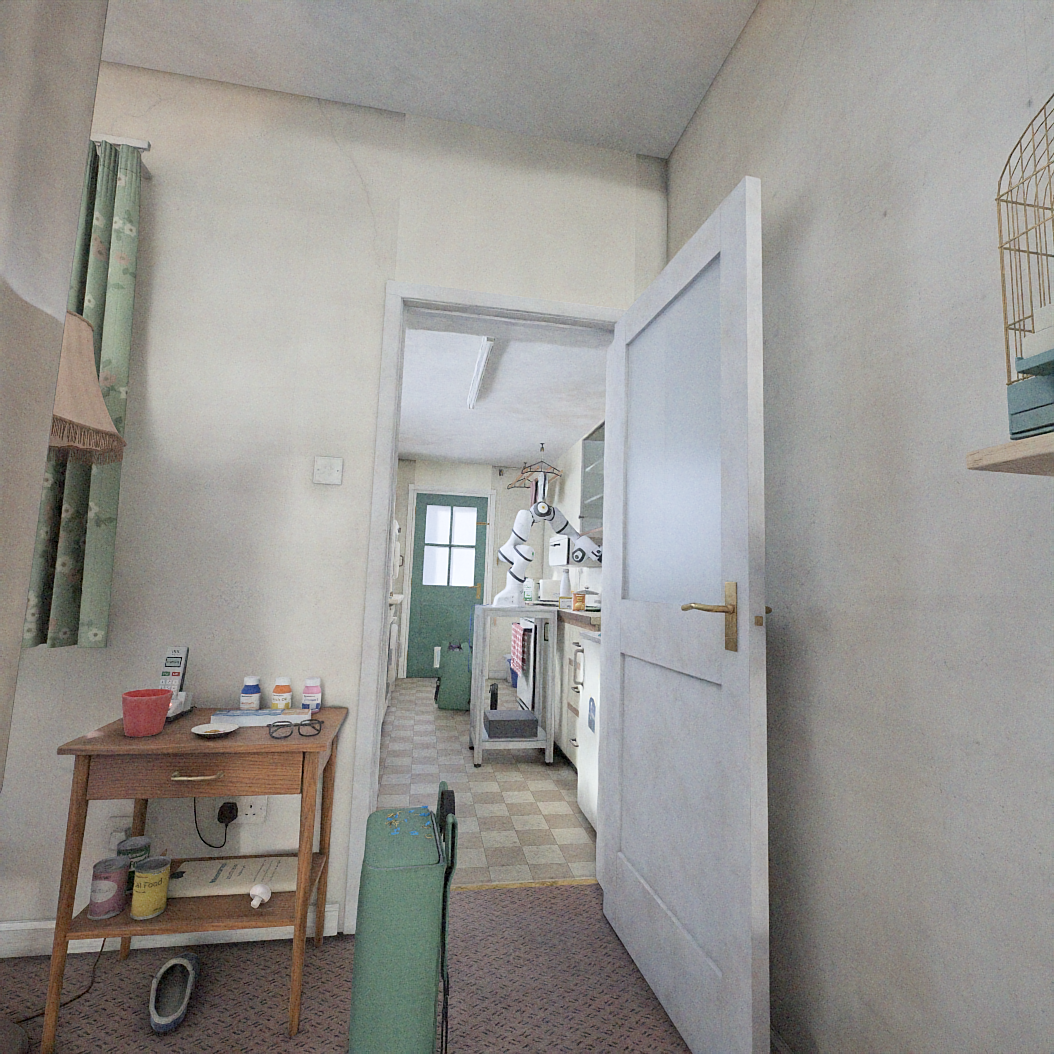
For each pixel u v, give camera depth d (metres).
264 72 1.875
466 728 4.128
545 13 1.648
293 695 1.757
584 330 2.105
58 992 1.252
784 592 1.335
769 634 1.383
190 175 1.863
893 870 0.994
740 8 1.614
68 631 1.551
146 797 1.317
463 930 1.741
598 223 2.108
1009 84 0.865
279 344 1.858
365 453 1.871
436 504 6.415
